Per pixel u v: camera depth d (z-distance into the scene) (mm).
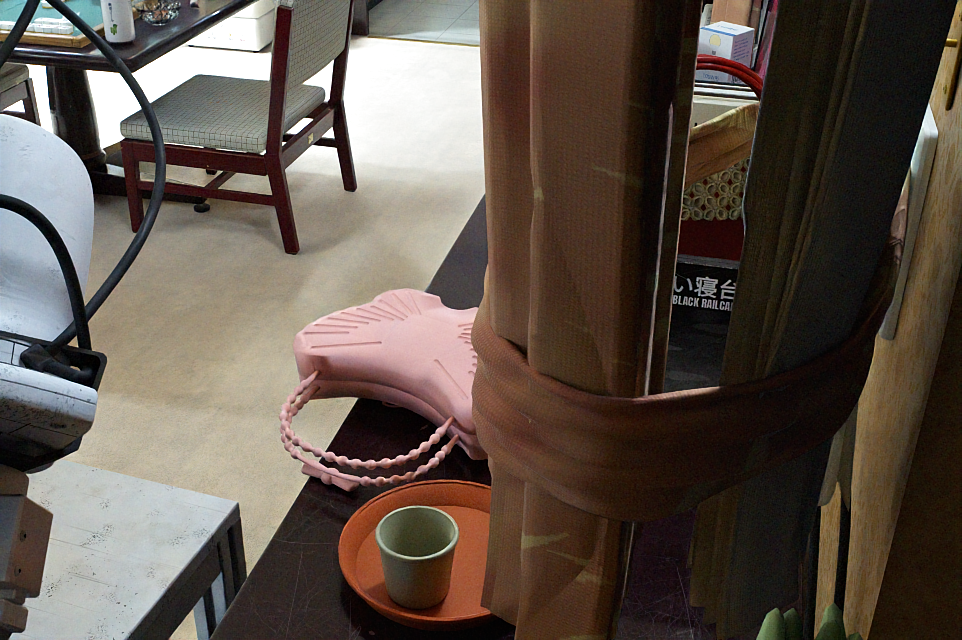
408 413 1036
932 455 512
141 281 2800
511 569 478
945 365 490
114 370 2441
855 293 421
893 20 341
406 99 4039
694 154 540
